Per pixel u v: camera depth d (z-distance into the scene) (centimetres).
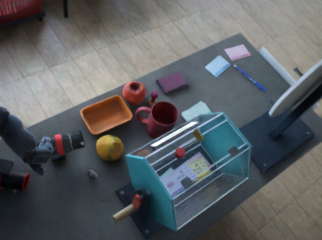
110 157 89.5
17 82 200.5
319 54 268.8
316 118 115.6
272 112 81.0
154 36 241.9
